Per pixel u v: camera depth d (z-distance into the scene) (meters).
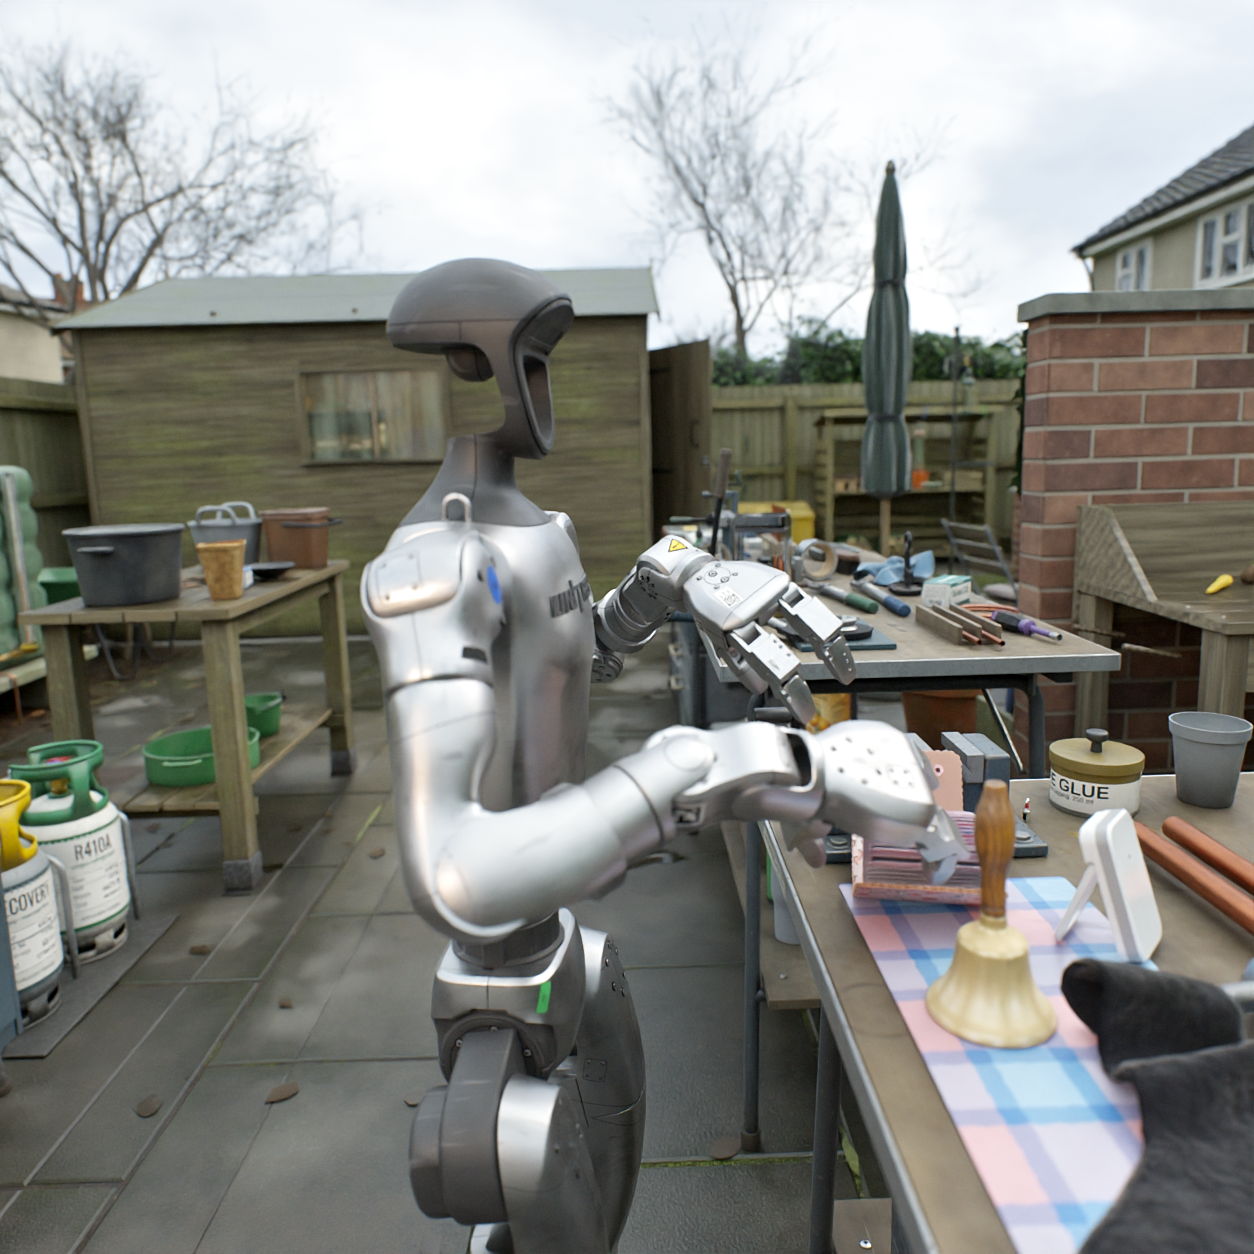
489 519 0.686
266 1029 1.979
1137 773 0.945
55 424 6.483
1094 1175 0.488
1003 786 0.599
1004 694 4.454
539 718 0.686
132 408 6.016
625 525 6.194
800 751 0.636
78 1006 2.064
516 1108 0.685
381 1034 1.951
